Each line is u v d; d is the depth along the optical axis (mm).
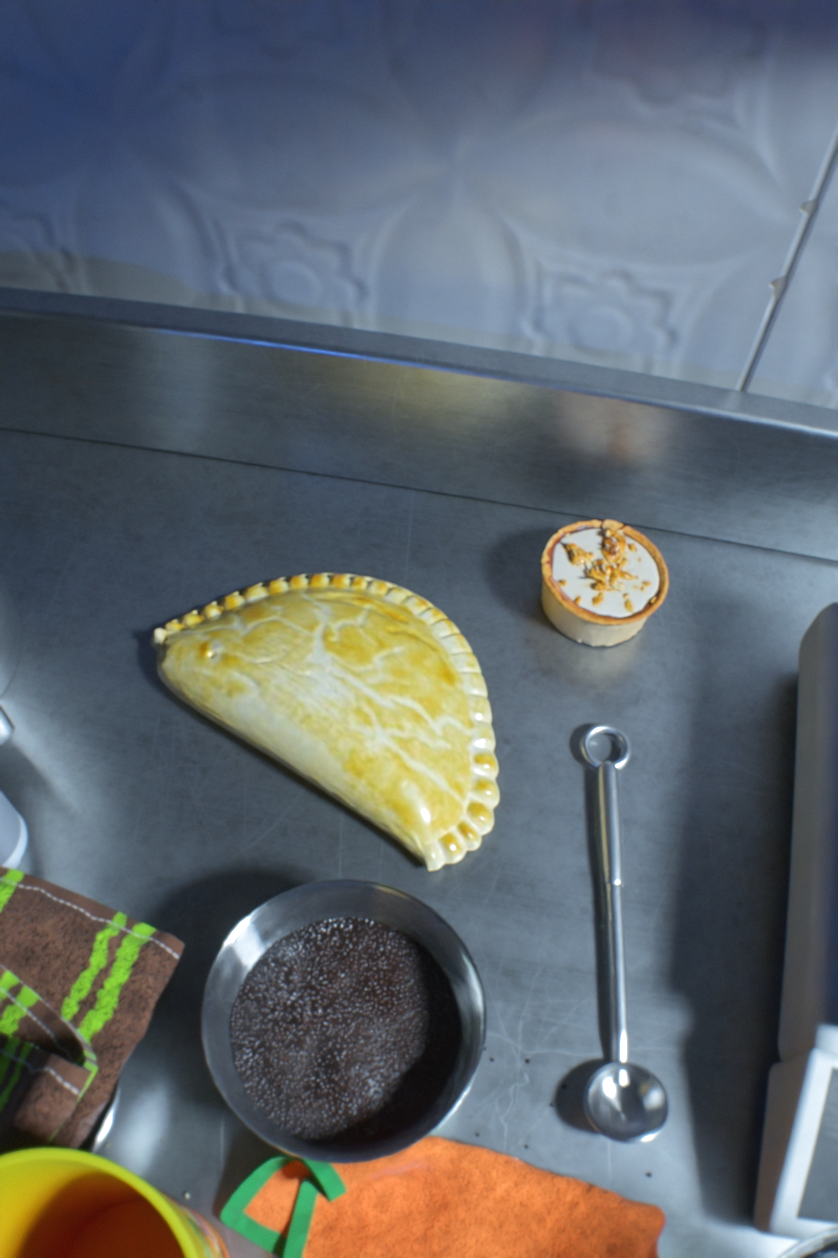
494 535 506
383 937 372
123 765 427
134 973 329
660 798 430
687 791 432
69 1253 317
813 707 415
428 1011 356
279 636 430
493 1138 351
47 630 463
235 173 414
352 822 418
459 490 512
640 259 418
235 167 412
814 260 400
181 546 493
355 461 507
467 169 396
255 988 359
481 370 444
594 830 421
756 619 485
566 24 337
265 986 359
